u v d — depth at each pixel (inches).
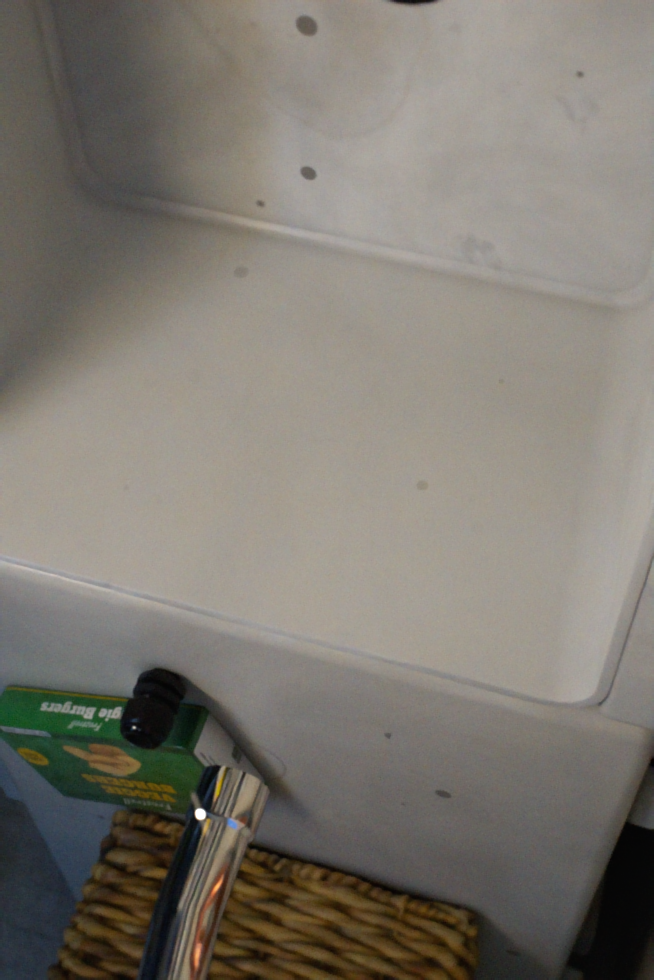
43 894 62.53
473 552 33.16
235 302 37.72
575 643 31.59
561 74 31.95
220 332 37.15
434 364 36.33
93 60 36.04
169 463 34.86
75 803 48.71
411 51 32.72
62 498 34.39
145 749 38.38
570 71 31.81
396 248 38.18
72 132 38.31
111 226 39.41
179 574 33.09
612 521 32.92
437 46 32.38
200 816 17.85
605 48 31.05
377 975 43.67
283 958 43.88
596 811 35.92
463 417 35.36
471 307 37.35
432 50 32.51
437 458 34.69
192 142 37.31
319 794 40.93
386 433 35.16
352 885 45.05
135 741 36.58
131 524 33.91
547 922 43.81
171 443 35.20
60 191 38.86
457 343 36.69
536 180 34.71
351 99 34.44
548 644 31.75
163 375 36.41
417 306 37.43
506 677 31.33
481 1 31.05
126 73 36.05
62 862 55.35
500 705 32.83
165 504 34.19
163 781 40.04
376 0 31.88
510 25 31.32
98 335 37.23
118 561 33.34
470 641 31.86
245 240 38.96
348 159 36.07
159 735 36.02
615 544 32.17
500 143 34.11
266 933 44.27
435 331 36.94
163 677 36.63
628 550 27.82
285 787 41.31
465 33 31.85
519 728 33.41
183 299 37.83
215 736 38.57
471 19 31.50
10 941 61.30
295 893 44.90
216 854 17.53
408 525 33.63
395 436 35.10
